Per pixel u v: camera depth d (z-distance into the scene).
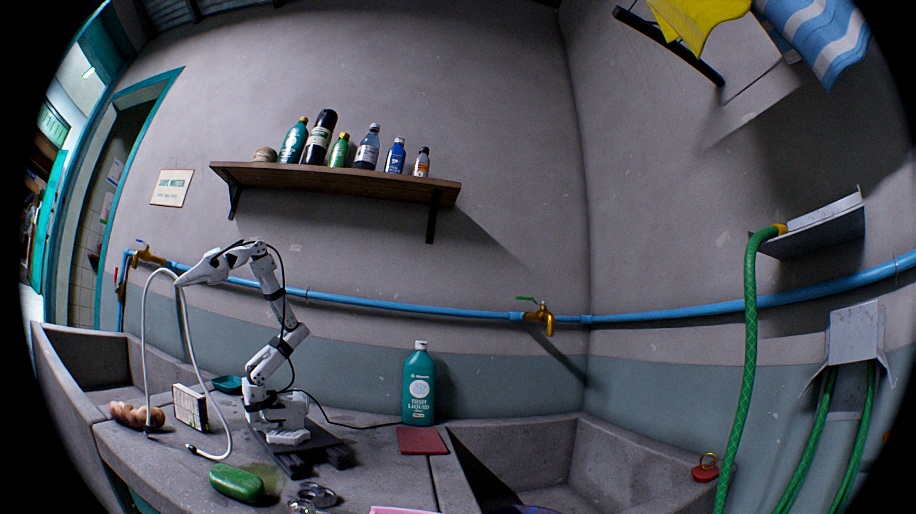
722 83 0.411
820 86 0.153
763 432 0.245
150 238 0.617
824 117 0.169
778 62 0.238
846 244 0.157
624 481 0.491
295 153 0.734
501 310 0.873
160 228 0.641
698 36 0.217
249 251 0.365
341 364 0.731
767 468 0.194
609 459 0.576
